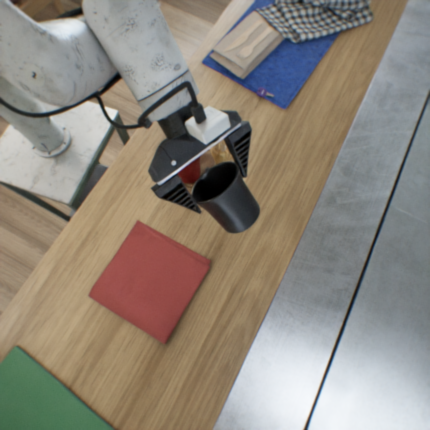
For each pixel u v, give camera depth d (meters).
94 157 0.813
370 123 0.635
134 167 0.587
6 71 0.257
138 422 0.452
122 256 0.527
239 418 0.456
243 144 0.398
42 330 0.489
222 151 0.500
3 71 0.259
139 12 0.253
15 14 0.228
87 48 0.272
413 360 0.491
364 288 0.526
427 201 0.583
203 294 0.515
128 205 0.562
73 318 0.496
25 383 0.457
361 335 0.501
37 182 0.777
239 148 0.394
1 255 1.429
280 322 0.502
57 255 0.528
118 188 0.572
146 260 0.526
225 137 0.382
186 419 0.455
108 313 0.500
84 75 0.270
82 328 0.491
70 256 0.528
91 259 0.528
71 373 0.470
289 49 0.691
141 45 0.264
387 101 0.655
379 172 0.599
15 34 0.233
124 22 0.252
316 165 0.601
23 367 0.464
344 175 0.594
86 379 0.468
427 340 0.502
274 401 0.465
